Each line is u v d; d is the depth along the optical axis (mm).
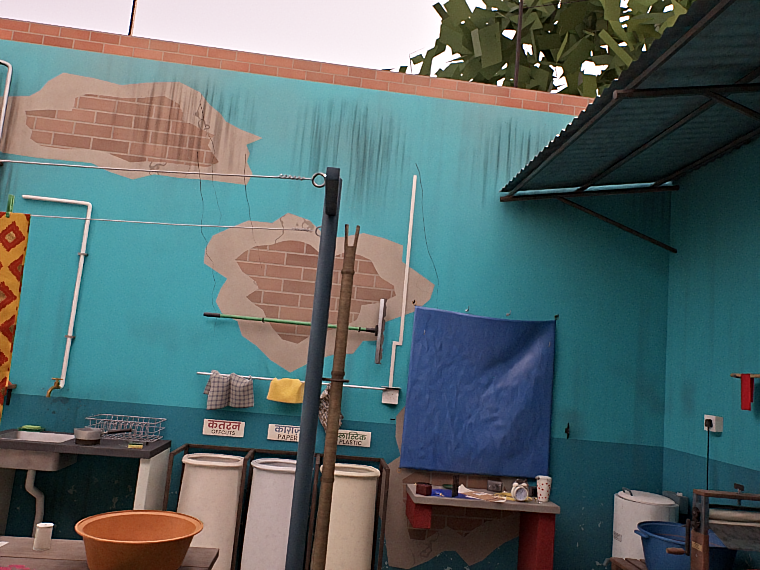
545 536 3500
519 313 3969
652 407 3984
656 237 4127
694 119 2980
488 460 3781
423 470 3788
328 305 1616
